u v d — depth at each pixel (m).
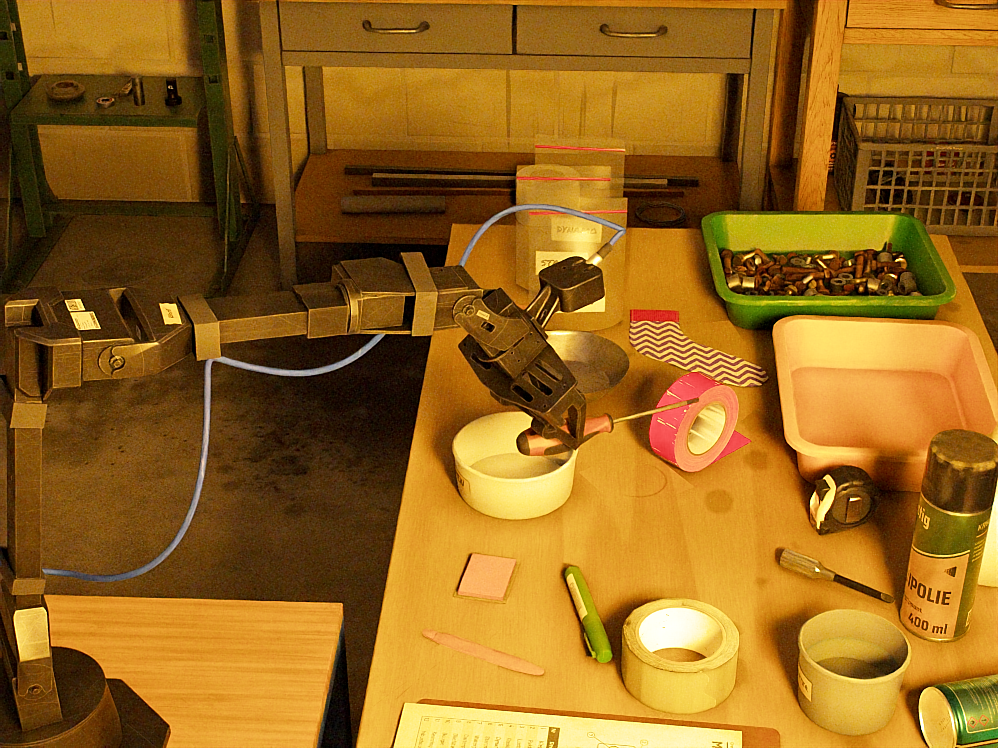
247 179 4.058
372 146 4.194
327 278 3.920
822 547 1.598
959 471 1.375
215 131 3.833
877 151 4.126
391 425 3.341
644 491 1.682
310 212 3.833
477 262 2.144
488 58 3.478
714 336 1.969
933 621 1.462
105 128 4.209
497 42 3.452
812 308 1.956
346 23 3.447
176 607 1.582
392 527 3.031
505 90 4.093
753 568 1.568
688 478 1.703
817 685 1.353
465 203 3.876
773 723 1.381
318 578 2.897
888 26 3.306
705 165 4.075
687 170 4.047
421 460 1.733
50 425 3.343
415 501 1.667
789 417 1.696
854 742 1.360
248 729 1.433
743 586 1.544
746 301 1.936
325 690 1.483
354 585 2.879
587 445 1.758
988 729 1.309
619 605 1.519
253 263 3.990
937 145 3.602
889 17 3.296
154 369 1.197
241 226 4.022
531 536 1.614
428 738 1.359
